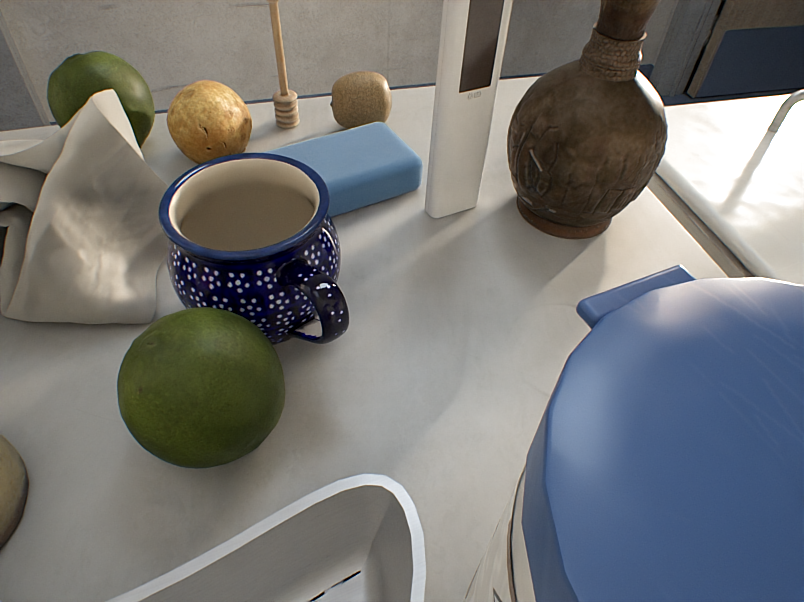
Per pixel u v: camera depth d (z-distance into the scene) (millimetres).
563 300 352
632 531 85
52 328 324
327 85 2112
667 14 2253
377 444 282
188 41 1870
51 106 400
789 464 94
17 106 1780
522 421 293
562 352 324
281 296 276
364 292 351
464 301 349
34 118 1822
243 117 411
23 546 242
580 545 84
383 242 383
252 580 216
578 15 2161
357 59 2068
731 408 101
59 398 293
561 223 380
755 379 105
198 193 300
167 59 1895
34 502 255
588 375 105
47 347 314
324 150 406
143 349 229
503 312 344
